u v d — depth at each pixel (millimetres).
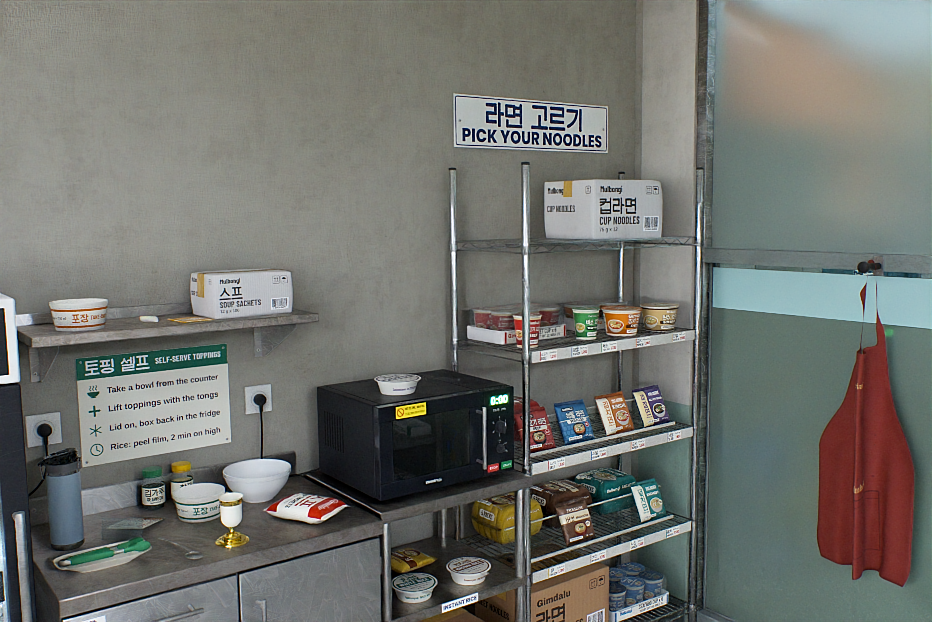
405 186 3092
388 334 3104
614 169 3691
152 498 2554
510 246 3335
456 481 2737
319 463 2889
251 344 2805
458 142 3204
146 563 2176
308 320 2601
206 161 2668
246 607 2254
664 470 3754
